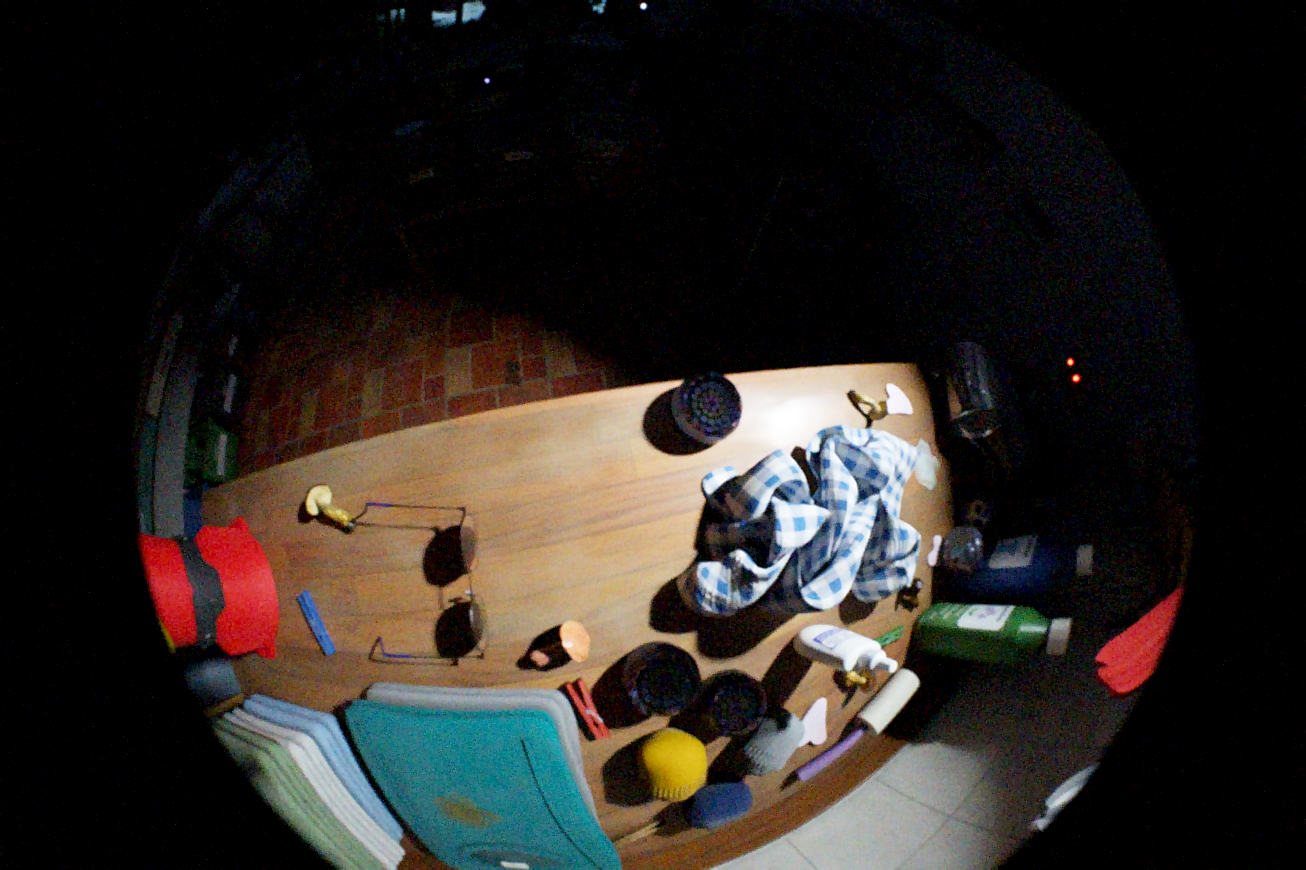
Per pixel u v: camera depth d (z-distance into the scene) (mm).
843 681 303
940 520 419
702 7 1606
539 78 1483
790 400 377
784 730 227
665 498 306
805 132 1463
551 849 124
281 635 132
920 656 345
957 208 1067
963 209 1031
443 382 1104
